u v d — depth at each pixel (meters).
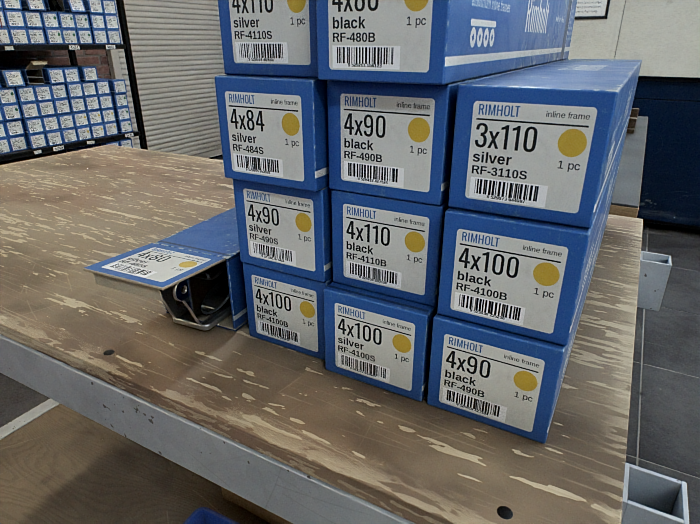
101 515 0.981
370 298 0.369
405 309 0.355
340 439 0.342
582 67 0.471
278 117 0.348
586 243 0.283
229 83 0.357
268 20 0.337
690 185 2.815
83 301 0.522
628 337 0.460
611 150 0.328
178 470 1.084
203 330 0.465
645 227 3.048
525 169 0.291
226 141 0.378
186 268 0.410
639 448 1.399
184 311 0.481
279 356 0.432
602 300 0.525
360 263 0.374
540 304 0.309
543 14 0.486
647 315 2.075
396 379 0.380
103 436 1.176
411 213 0.339
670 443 1.417
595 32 2.748
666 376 1.699
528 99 0.277
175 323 0.482
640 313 2.090
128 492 1.031
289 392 0.388
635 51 2.691
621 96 0.298
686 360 1.784
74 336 0.461
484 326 0.333
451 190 0.318
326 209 0.372
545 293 0.305
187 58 4.295
